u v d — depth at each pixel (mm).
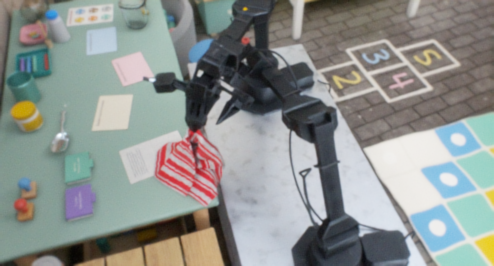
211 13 2622
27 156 1202
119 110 1319
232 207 1209
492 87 2447
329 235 976
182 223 1726
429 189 1980
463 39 2743
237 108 1152
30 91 1300
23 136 1251
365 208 1209
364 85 2453
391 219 1187
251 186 1256
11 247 1022
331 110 902
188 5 2460
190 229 1849
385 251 1067
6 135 1253
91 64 1465
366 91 2416
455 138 2184
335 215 971
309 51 2657
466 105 2351
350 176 1282
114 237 1752
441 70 2539
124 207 1096
